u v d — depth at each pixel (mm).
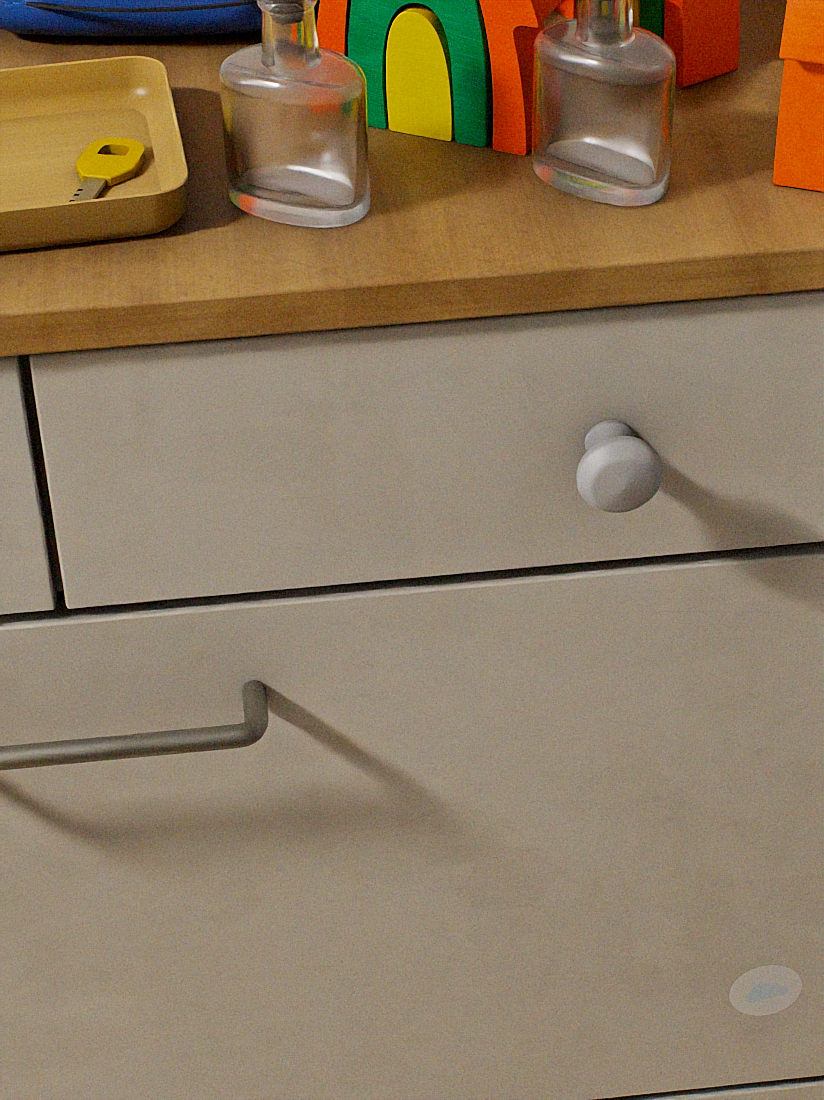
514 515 968
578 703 1034
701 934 1132
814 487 976
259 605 982
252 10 1031
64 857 1056
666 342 924
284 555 967
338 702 1019
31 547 951
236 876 1075
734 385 940
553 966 1135
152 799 1041
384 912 1100
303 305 890
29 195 940
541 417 940
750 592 1006
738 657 1028
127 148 961
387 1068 1166
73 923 1082
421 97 966
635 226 915
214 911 1087
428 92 964
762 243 903
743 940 1138
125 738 979
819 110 913
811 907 1129
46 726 1009
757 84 1006
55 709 1004
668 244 904
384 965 1121
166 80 976
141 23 1036
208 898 1082
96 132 980
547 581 991
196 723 1017
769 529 987
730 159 955
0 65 1040
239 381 914
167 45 1051
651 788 1070
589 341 920
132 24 1036
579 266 894
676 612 1009
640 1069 1188
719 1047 1184
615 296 903
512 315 910
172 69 1033
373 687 1016
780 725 1055
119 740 978
